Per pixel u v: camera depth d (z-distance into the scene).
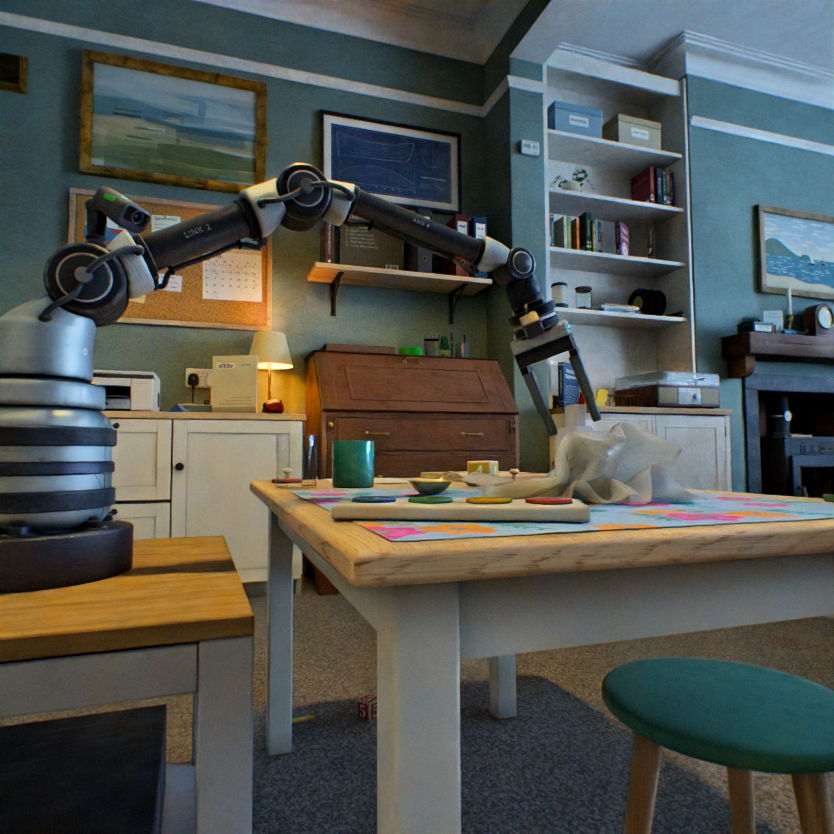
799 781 0.606
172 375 2.754
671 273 3.522
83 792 0.570
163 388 2.738
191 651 0.429
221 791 0.429
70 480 0.564
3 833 0.509
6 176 2.588
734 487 3.388
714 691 0.705
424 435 2.616
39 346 0.570
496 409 2.733
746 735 0.595
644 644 1.790
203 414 2.330
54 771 0.608
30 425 0.544
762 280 3.510
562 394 3.040
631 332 3.580
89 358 0.615
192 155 2.829
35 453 0.546
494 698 1.305
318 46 3.071
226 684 0.434
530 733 1.224
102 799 0.558
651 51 3.463
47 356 0.573
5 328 0.566
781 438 3.485
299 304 2.961
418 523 0.450
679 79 3.508
